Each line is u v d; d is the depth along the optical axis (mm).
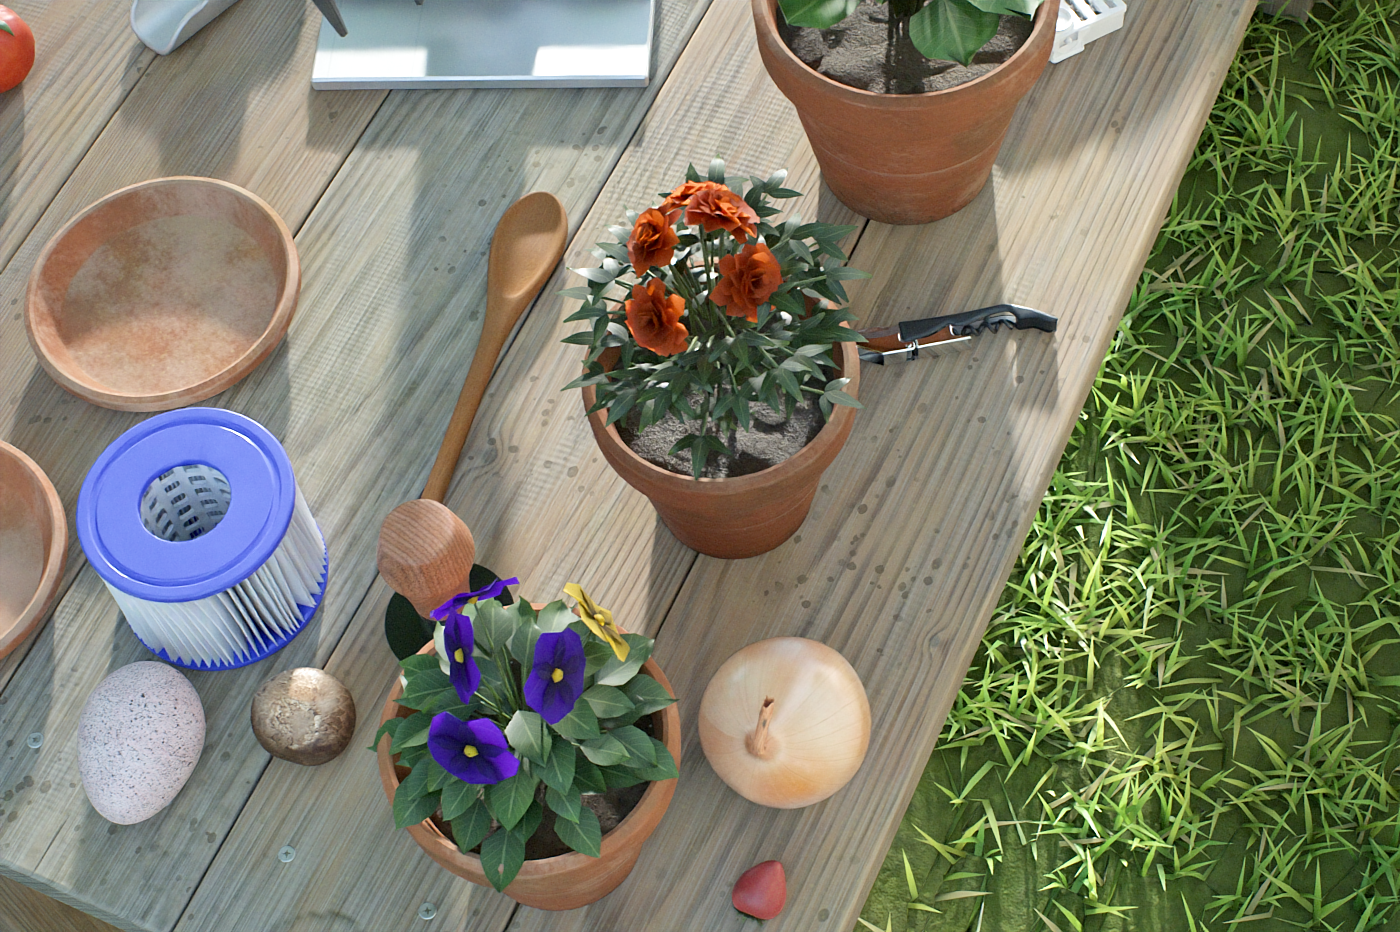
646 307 998
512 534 1186
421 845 989
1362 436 2033
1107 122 1294
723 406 1011
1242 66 2215
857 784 1106
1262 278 2121
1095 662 1926
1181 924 1822
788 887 1082
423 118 1327
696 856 1092
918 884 1853
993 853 1862
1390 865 1825
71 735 1145
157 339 1254
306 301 1268
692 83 1327
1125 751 1899
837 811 1099
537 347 1243
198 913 1093
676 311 997
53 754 1140
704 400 1027
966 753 1895
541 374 1234
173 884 1102
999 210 1268
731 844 1094
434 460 1211
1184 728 1897
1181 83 1305
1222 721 1906
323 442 1221
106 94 1352
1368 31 2261
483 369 1224
